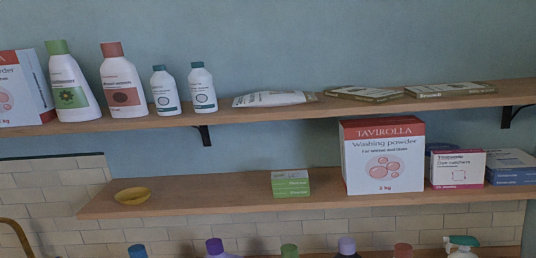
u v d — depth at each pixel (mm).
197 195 1191
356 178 1087
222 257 1238
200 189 1233
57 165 1369
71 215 1451
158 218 1439
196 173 1367
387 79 1207
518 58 1165
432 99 1005
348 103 1038
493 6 1111
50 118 1130
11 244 1517
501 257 1428
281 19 1150
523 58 1165
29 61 1065
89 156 1349
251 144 1314
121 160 1359
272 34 1168
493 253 1428
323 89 1228
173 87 1045
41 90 1104
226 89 1242
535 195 1045
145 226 1456
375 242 1440
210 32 1174
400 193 1096
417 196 1071
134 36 1188
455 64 1180
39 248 1519
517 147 1277
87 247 1507
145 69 1227
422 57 1176
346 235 1433
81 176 1382
